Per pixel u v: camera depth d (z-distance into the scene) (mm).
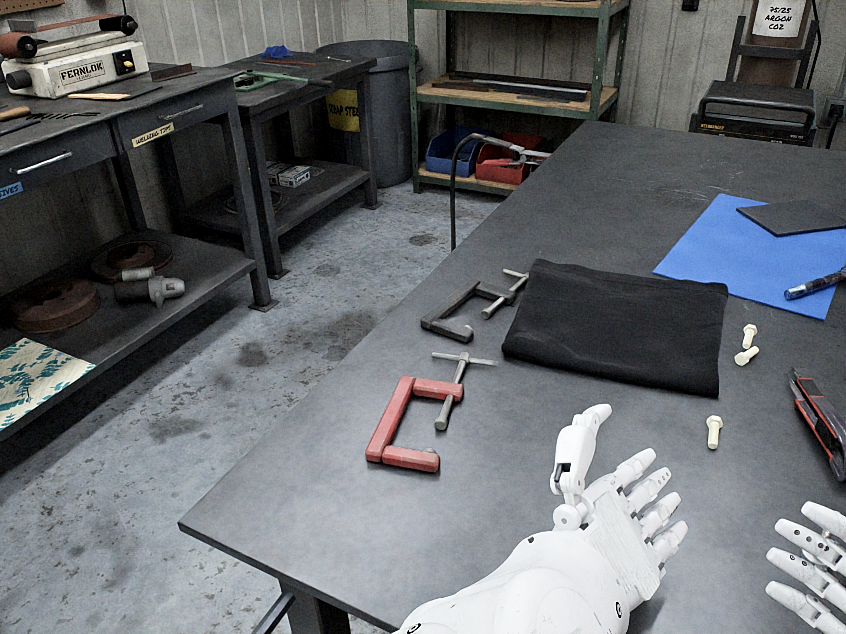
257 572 1565
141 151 2751
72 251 2564
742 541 561
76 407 2102
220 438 1965
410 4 3036
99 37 2020
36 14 2213
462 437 682
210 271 2398
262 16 3202
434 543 570
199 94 2023
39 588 1535
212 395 2138
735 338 818
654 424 690
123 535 1665
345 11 3748
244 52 3159
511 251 1034
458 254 1030
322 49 3528
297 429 698
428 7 3008
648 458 525
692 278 941
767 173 1296
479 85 3286
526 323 835
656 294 897
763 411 702
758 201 1170
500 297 896
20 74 1854
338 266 2870
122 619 1464
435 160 3442
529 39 3343
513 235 1082
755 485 614
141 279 2194
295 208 2920
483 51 3486
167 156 2755
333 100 3391
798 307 869
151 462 1885
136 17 2579
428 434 687
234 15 3031
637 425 689
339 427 699
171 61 2775
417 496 616
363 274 2802
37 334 2072
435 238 3079
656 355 769
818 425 652
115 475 1844
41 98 1915
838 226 1063
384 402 732
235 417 2044
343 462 656
